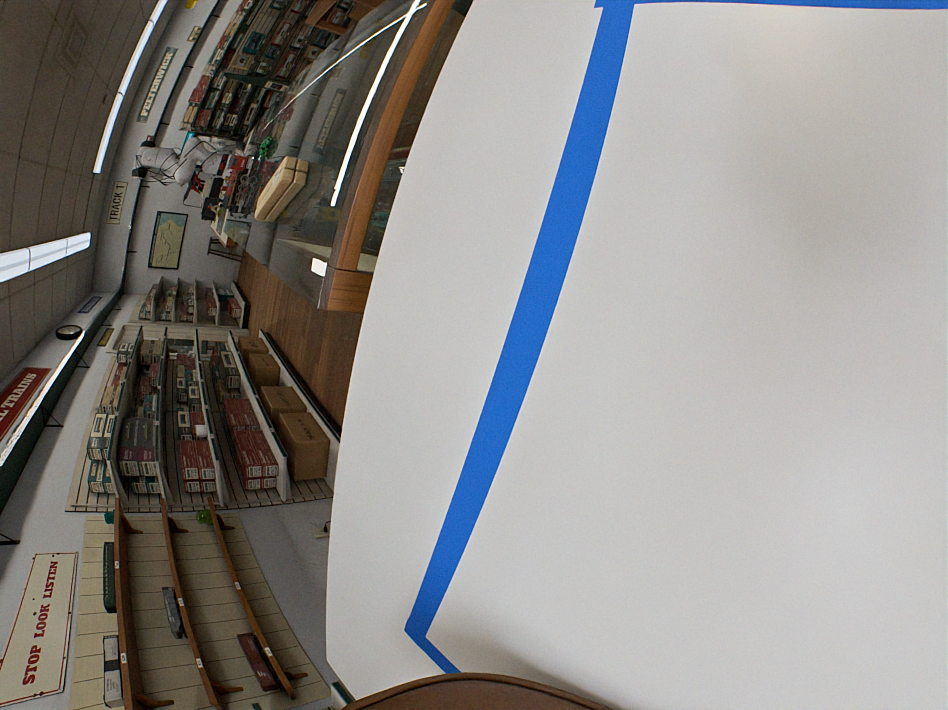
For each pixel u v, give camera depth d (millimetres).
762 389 150
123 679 403
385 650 397
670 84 176
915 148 65
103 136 2385
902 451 81
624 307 211
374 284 405
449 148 329
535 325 256
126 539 1017
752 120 141
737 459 157
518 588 252
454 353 310
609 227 217
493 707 167
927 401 73
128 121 3083
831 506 109
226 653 828
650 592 180
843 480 107
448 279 319
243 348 3189
